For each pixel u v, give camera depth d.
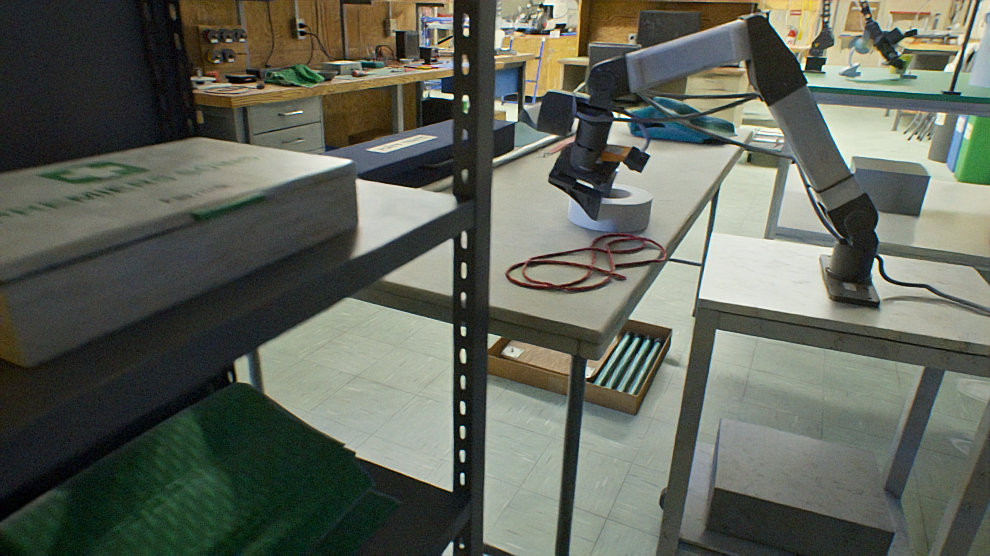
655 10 5.361
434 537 0.799
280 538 0.724
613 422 1.880
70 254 0.364
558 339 0.835
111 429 0.355
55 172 0.509
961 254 2.647
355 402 1.937
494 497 1.576
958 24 7.304
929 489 1.649
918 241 2.771
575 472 0.988
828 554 1.130
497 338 2.340
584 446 1.772
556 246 1.095
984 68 2.830
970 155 4.748
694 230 3.583
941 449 1.805
